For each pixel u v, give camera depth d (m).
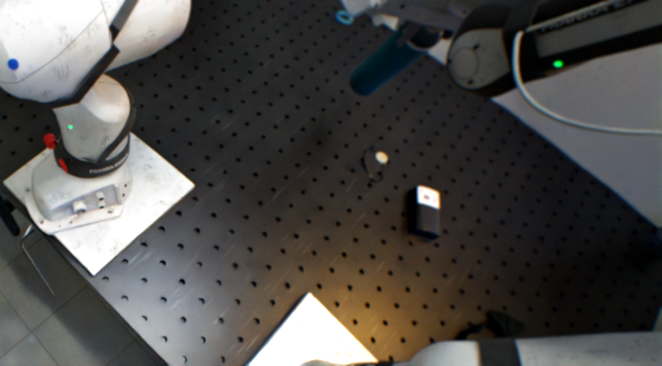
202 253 0.636
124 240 0.628
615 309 0.595
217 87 0.753
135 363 1.303
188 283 0.620
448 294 0.609
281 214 0.659
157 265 0.630
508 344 0.200
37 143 0.708
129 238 0.629
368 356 0.564
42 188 0.581
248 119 0.726
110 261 0.624
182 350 0.588
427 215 0.626
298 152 0.701
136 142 0.689
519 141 0.720
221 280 0.621
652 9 0.171
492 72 0.277
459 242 0.642
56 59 0.308
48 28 0.287
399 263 0.629
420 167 0.694
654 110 0.561
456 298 0.607
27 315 1.357
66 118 0.420
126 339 1.329
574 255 0.632
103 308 1.362
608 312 0.594
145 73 0.765
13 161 0.696
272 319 0.600
